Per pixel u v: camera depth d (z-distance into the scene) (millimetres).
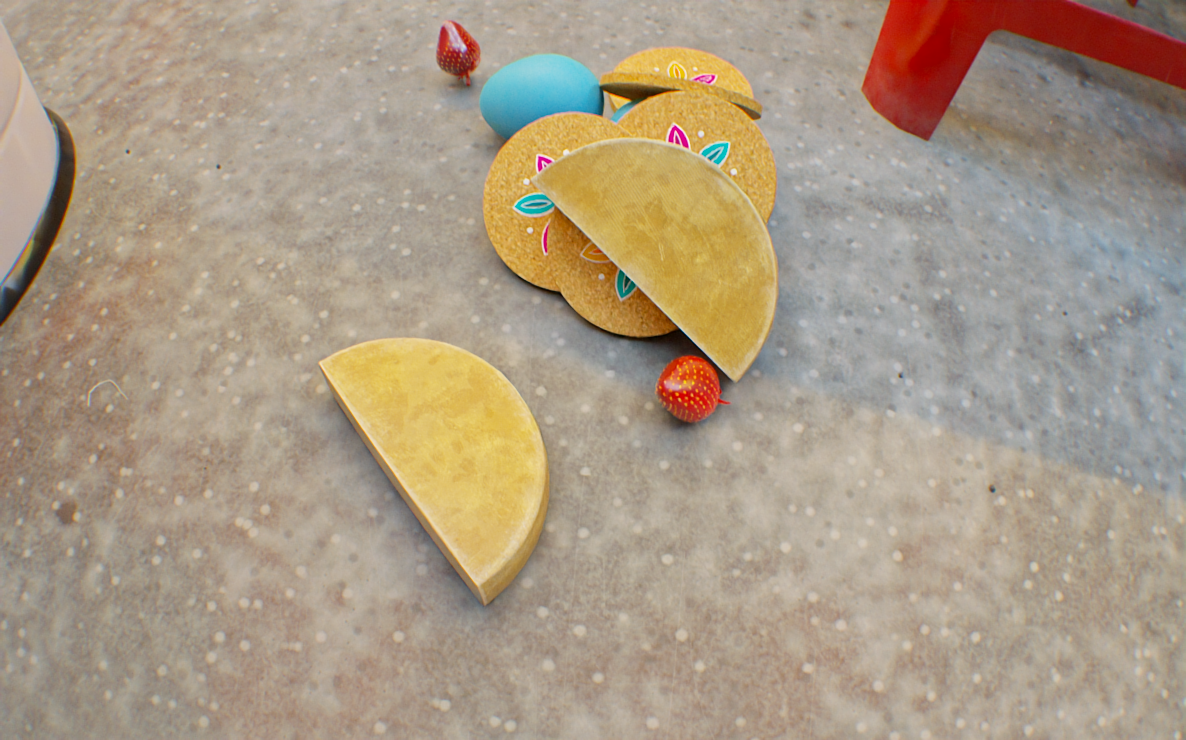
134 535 369
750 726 332
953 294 453
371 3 594
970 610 357
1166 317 451
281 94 536
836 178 498
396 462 362
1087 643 345
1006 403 416
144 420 403
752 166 417
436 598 361
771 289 391
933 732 328
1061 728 324
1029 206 494
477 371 390
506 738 329
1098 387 422
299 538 373
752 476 394
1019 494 388
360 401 378
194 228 472
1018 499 387
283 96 535
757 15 589
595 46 561
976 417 412
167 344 428
